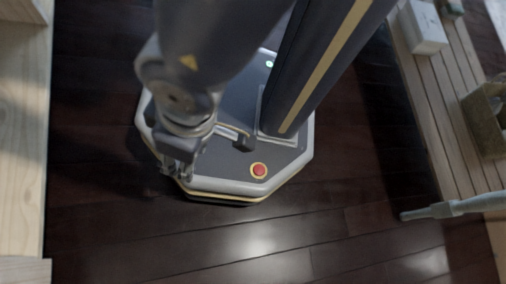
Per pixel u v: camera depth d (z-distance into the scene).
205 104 0.202
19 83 0.621
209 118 0.267
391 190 1.125
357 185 1.063
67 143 0.722
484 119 1.029
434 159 0.947
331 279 0.905
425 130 0.974
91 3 0.858
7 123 0.591
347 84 1.205
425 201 1.184
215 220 0.814
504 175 1.087
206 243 0.786
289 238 0.889
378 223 1.049
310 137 0.731
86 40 0.819
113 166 0.749
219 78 0.173
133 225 0.727
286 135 0.650
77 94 0.766
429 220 1.160
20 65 0.632
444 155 0.975
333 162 1.050
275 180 0.654
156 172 0.788
